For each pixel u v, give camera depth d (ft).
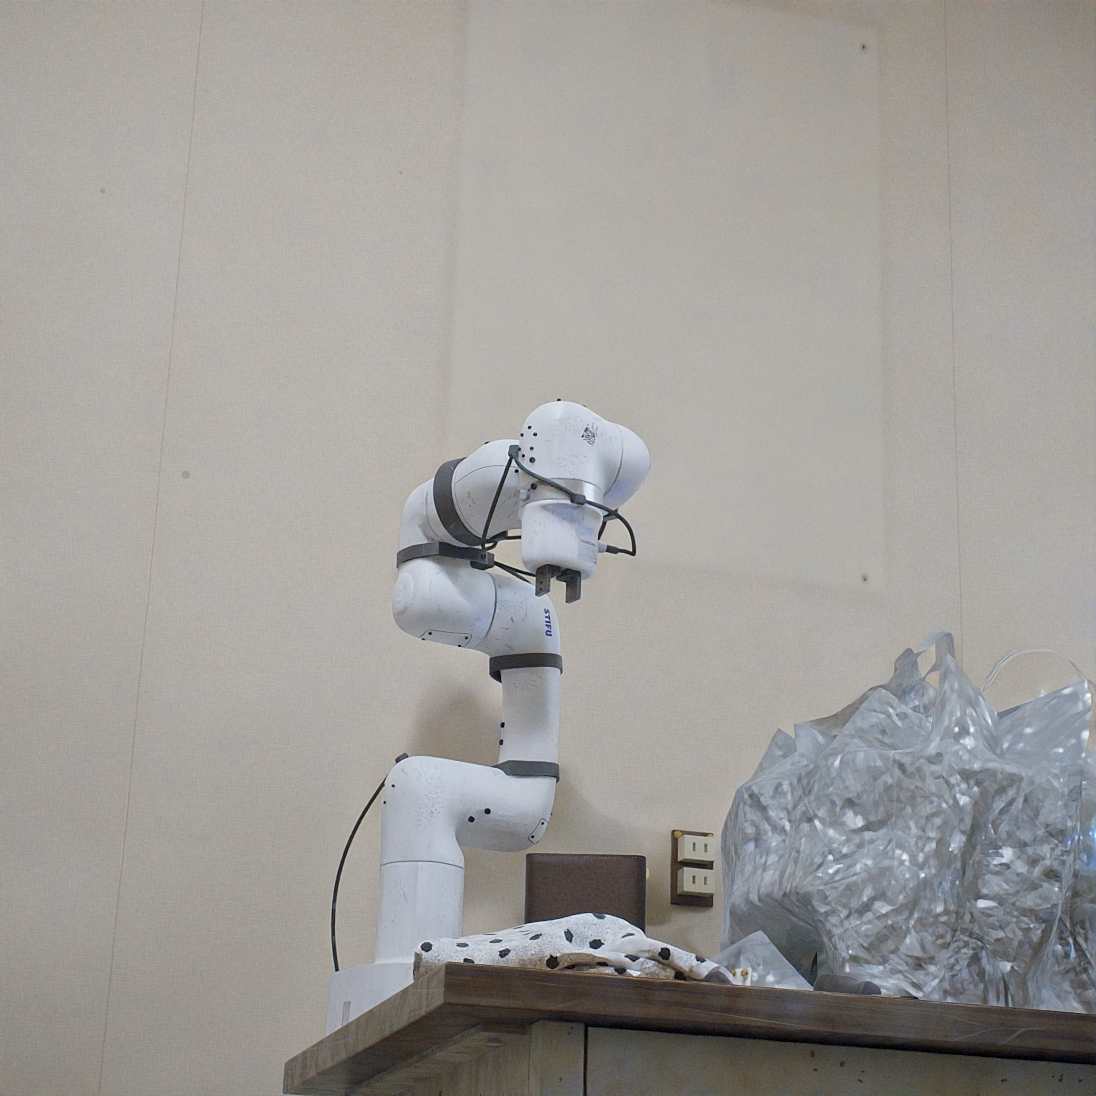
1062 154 9.611
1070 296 9.396
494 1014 5.559
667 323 8.806
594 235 8.834
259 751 7.814
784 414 8.831
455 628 7.500
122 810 7.617
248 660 7.903
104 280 8.188
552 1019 5.600
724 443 8.714
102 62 8.454
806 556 8.665
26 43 8.389
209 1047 7.460
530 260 8.718
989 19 9.722
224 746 7.785
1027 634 8.838
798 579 8.624
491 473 7.190
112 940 7.476
